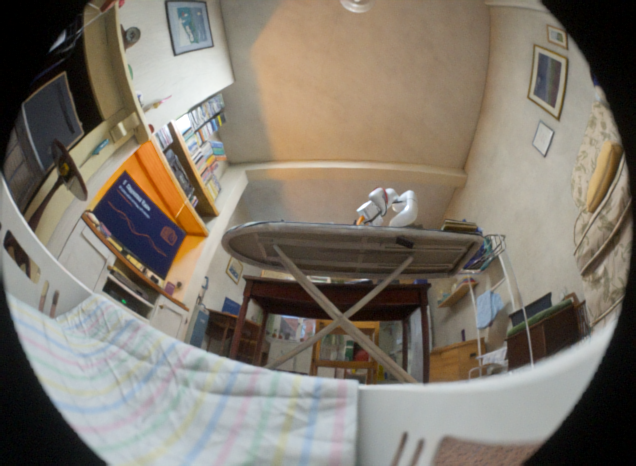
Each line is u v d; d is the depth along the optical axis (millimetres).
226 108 2238
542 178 916
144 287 1201
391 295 996
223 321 2199
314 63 1765
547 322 349
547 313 375
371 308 1261
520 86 865
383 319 1236
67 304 138
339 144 2541
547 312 378
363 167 2542
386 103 2019
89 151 525
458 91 1653
